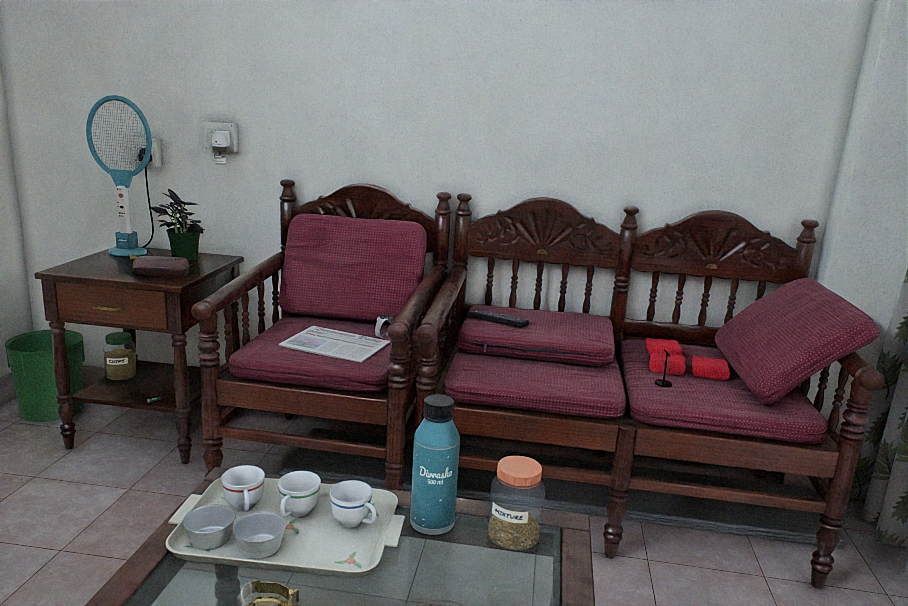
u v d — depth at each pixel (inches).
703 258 90.28
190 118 97.46
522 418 75.00
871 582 77.01
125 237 96.68
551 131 91.03
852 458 70.58
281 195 96.00
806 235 87.61
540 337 82.43
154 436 98.35
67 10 95.88
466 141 92.92
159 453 94.06
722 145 88.55
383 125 93.91
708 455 73.12
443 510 50.35
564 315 91.27
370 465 92.22
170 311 85.68
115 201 102.39
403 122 93.43
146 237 103.23
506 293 97.71
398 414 76.21
